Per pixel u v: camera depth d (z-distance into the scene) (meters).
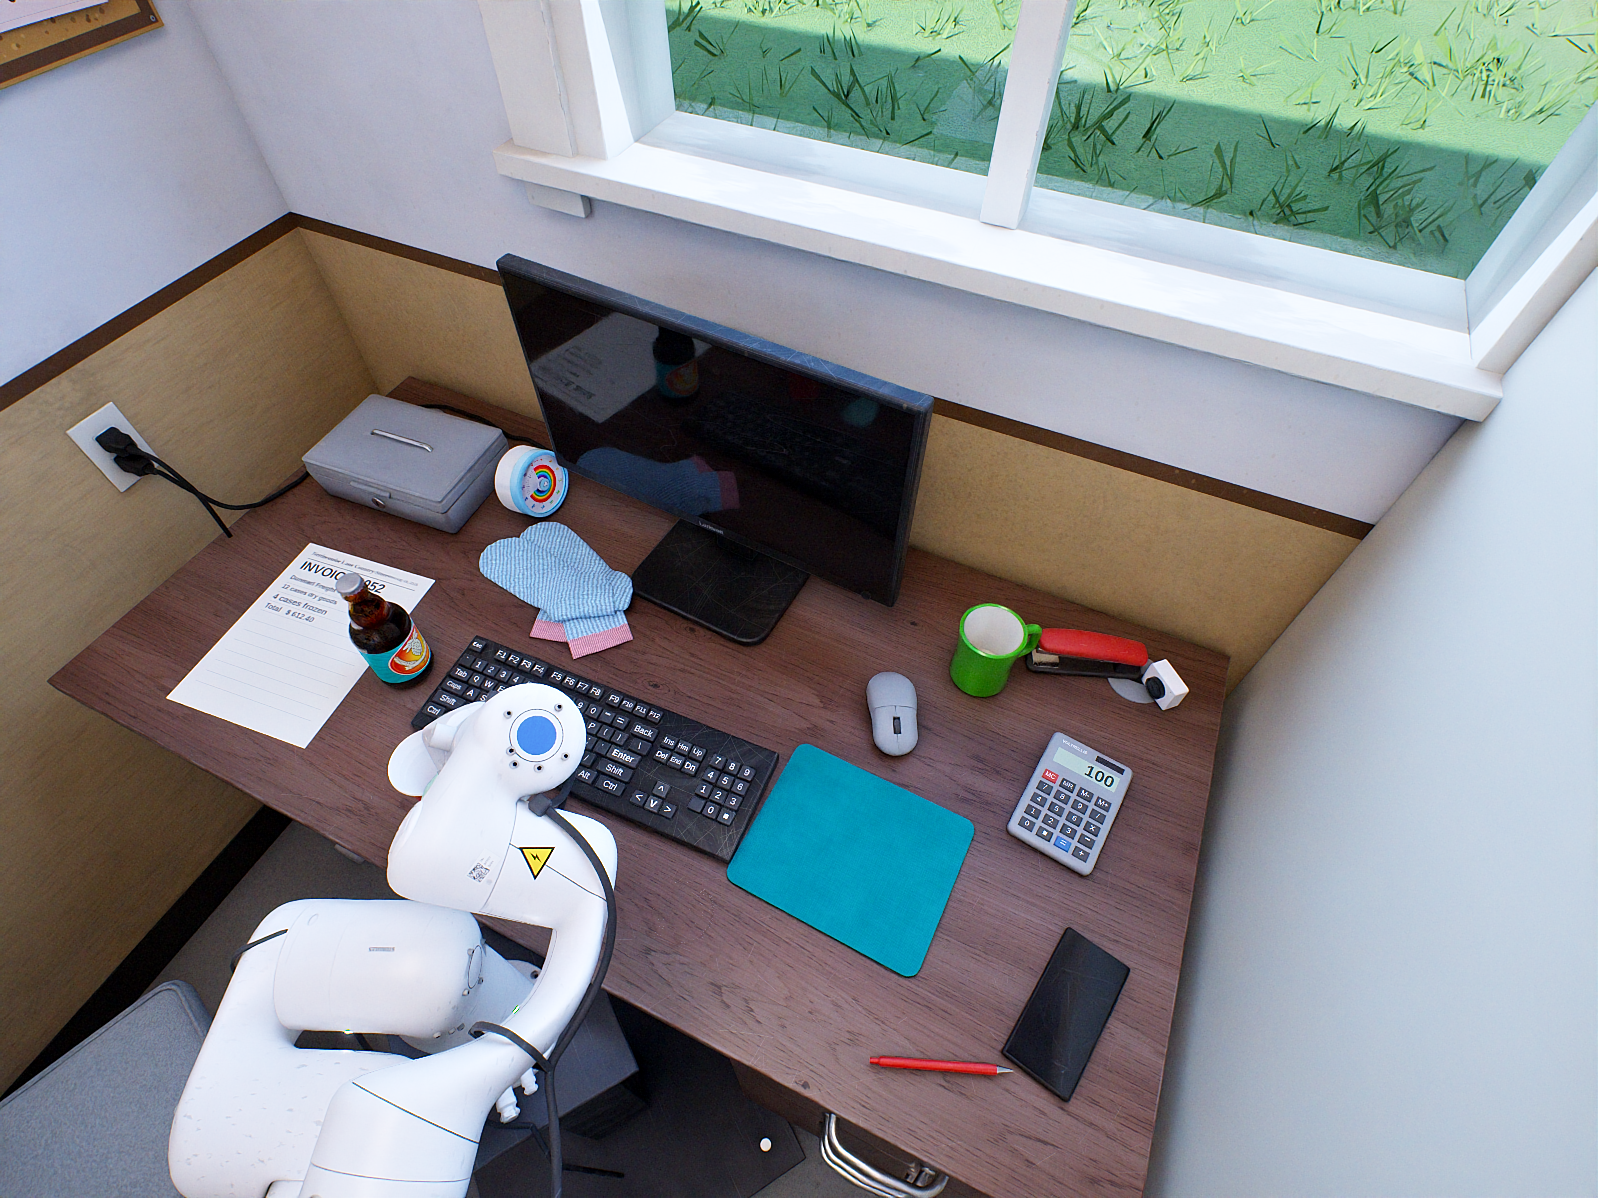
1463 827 0.525
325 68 1.010
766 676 1.048
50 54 0.914
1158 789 0.955
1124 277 0.785
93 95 0.973
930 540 1.172
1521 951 0.438
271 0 0.969
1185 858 0.905
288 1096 0.537
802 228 0.845
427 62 0.939
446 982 0.599
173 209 1.097
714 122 0.995
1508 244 0.724
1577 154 0.657
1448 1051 0.464
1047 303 0.790
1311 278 0.790
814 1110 1.027
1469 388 0.685
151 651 1.068
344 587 0.901
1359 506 0.848
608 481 1.094
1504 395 0.676
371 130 1.054
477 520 1.212
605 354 0.904
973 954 0.843
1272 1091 0.634
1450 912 0.506
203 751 0.980
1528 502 0.586
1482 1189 0.405
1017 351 0.888
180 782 1.416
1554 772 0.463
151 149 1.048
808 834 0.916
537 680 1.022
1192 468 0.901
